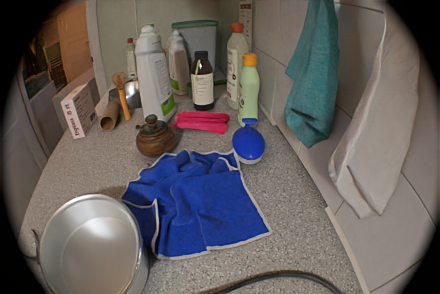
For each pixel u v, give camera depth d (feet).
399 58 0.310
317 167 1.080
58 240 0.720
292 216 0.977
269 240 0.882
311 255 0.801
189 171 1.028
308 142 1.041
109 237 0.856
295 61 0.885
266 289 0.697
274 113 1.596
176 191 0.956
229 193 1.073
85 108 1.537
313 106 0.649
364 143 0.502
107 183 1.142
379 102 0.416
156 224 0.883
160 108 1.520
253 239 0.882
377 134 0.455
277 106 1.516
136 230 0.720
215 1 2.884
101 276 0.685
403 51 0.290
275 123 1.605
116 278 0.694
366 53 0.553
